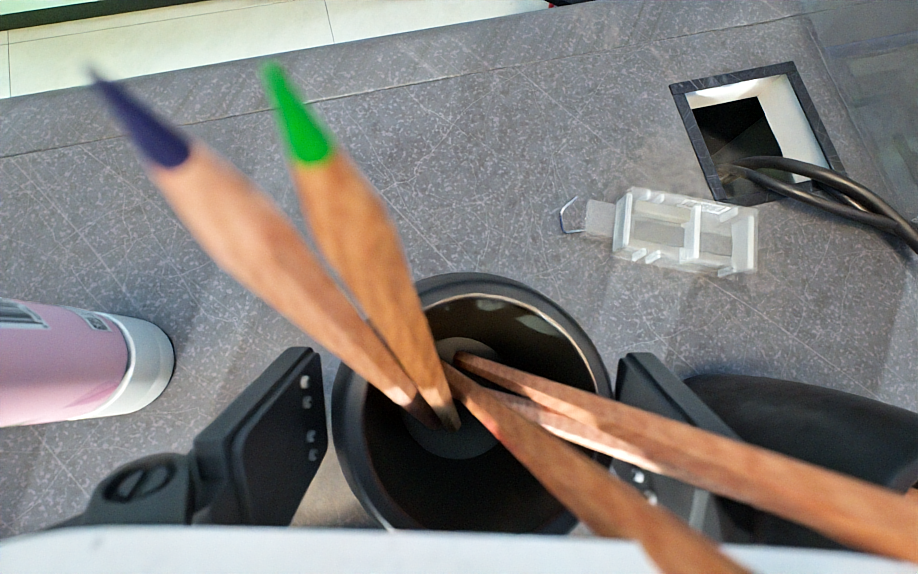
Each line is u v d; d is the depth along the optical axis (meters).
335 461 0.153
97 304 0.160
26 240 0.164
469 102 0.188
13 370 0.094
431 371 0.065
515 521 0.089
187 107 0.180
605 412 0.069
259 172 0.175
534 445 0.056
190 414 0.154
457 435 0.151
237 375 0.158
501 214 0.178
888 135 0.197
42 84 1.257
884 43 0.209
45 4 1.204
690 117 0.191
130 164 0.173
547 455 0.052
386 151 0.181
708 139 0.340
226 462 0.067
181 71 0.186
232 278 0.165
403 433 0.139
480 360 0.130
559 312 0.091
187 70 0.186
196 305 0.162
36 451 0.148
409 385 0.083
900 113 0.200
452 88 0.189
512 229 0.176
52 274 0.162
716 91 0.205
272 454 0.078
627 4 0.206
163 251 0.166
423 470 0.121
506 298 0.091
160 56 1.300
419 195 0.177
